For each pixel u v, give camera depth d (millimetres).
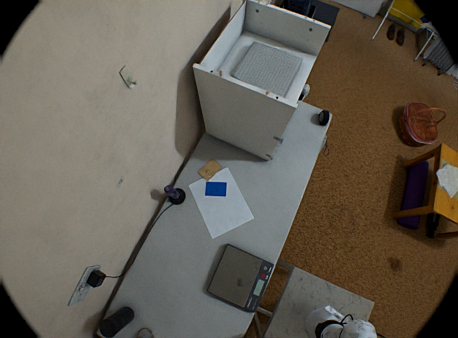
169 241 987
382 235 1674
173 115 813
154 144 772
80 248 601
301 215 1732
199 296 919
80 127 436
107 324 734
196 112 1014
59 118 378
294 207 1028
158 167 884
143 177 800
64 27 306
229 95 734
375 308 1512
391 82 2114
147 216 994
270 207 1029
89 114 444
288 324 889
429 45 2065
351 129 1951
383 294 1541
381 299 1530
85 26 341
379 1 2182
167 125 802
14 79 268
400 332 1440
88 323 827
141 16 450
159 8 488
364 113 2001
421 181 1672
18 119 302
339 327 724
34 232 417
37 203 401
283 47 881
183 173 1080
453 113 2018
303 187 1055
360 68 2161
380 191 1781
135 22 443
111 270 858
